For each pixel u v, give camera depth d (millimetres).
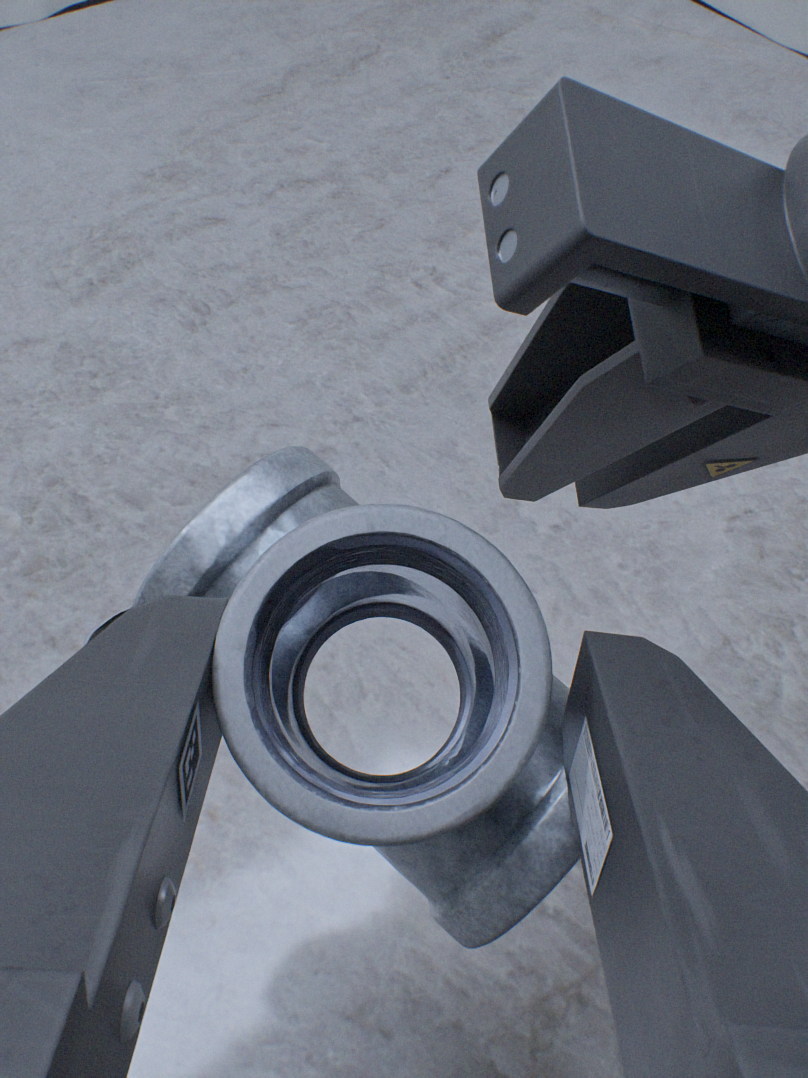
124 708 121
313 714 410
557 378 208
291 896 362
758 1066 79
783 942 98
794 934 99
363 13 830
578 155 119
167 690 125
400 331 571
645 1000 103
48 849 100
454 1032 337
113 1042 95
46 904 94
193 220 624
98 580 444
